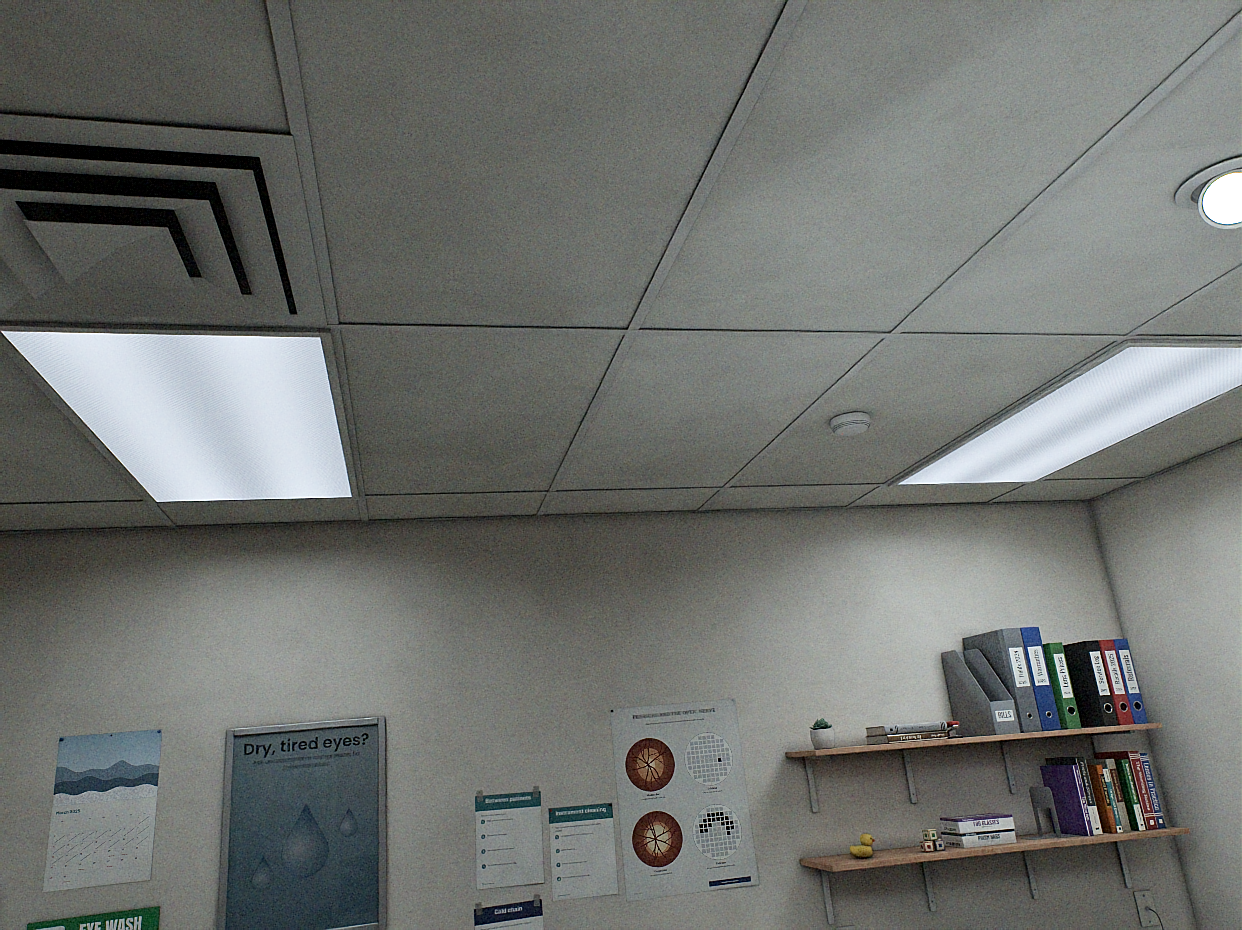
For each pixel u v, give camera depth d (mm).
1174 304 2146
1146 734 3710
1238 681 3314
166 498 2840
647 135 1399
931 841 3192
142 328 1811
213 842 2932
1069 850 3503
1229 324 2288
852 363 2310
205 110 1275
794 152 1470
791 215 1643
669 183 1520
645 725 3311
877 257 1813
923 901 3335
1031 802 3528
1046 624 3764
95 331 1804
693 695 3380
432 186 1474
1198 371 2549
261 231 1515
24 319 1762
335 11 1131
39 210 1453
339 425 2373
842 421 2651
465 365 2127
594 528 3489
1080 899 3457
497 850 3090
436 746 3147
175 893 2873
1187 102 1446
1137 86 1398
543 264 1729
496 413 2428
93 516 2991
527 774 3181
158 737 2985
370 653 3191
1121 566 3818
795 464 3103
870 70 1308
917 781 3460
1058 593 3817
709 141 1425
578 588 3408
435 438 2570
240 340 1895
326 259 1644
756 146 1447
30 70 1187
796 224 1672
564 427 2572
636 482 3146
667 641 3419
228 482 2745
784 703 3442
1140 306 2140
